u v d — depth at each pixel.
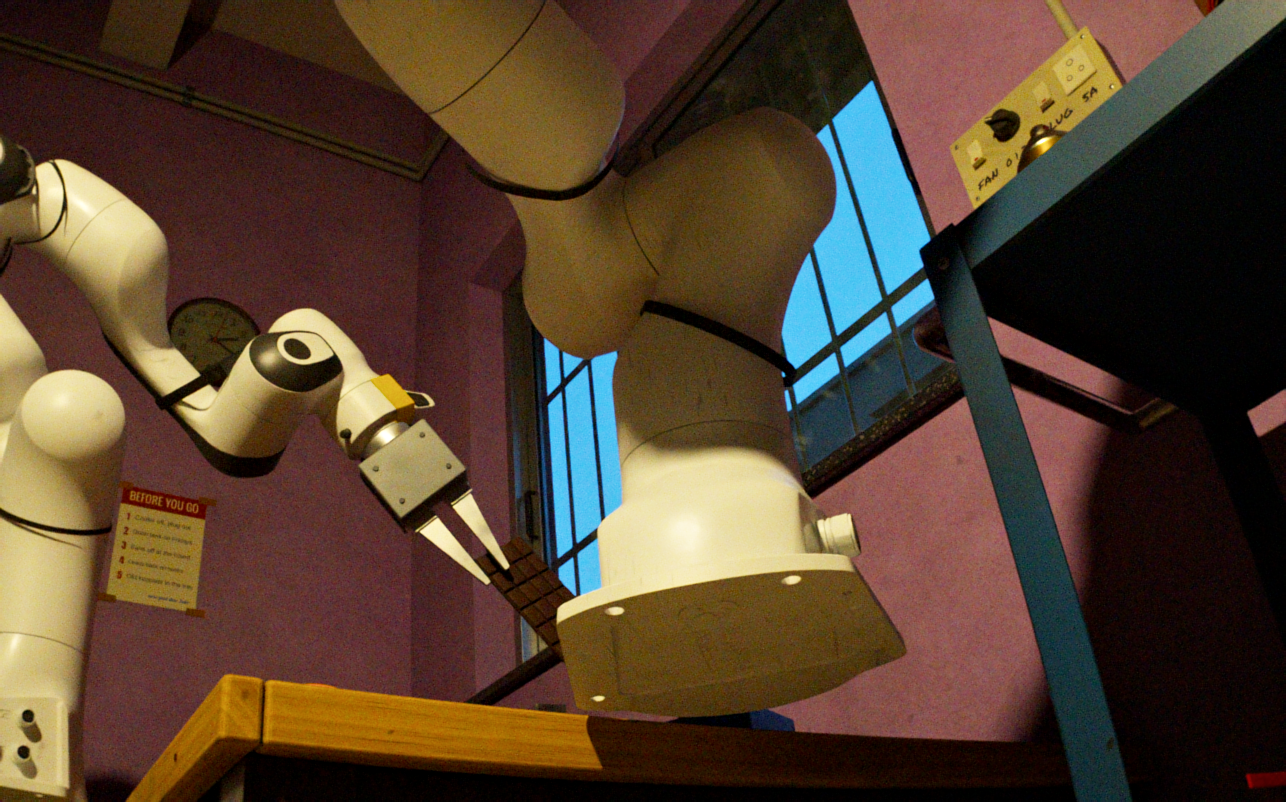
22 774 0.724
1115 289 0.701
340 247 3.107
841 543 0.522
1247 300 0.726
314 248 3.047
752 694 0.598
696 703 0.603
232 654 2.305
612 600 0.452
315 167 3.212
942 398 1.253
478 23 0.585
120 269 1.025
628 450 0.625
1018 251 0.657
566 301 0.734
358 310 3.025
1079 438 1.084
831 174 0.682
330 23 3.319
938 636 1.191
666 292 0.649
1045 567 0.544
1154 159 0.589
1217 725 0.869
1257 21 0.491
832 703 1.311
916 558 1.250
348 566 2.594
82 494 0.854
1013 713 1.073
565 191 0.657
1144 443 1.012
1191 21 1.047
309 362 1.074
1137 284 0.698
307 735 0.496
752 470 0.538
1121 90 0.567
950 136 1.357
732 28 2.124
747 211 0.656
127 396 2.469
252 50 3.315
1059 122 1.138
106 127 2.822
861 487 1.362
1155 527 0.979
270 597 2.431
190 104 3.019
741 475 0.519
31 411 0.828
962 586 1.178
